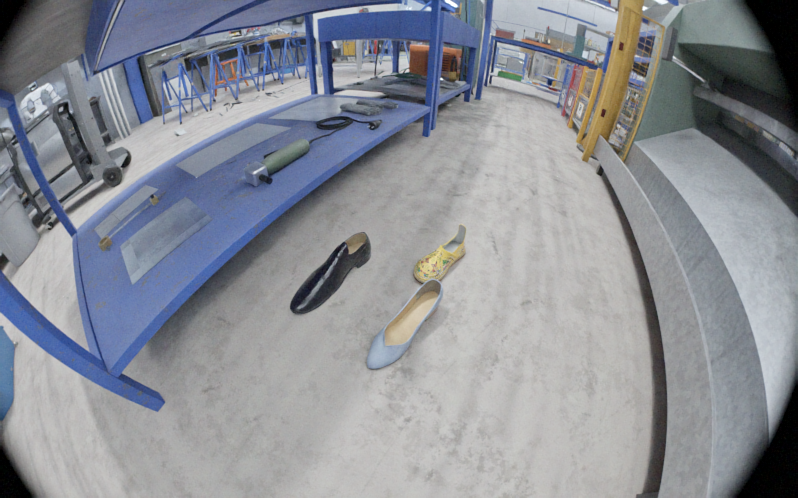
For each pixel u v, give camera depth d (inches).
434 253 27.39
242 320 23.22
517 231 33.71
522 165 49.83
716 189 18.18
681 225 23.97
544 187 43.44
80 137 38.11
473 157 50.85
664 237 20.04
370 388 19.18
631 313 22.58
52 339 5.79
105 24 6.00
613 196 43.73
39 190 27.17
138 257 18.50
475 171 46.14
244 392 17.93
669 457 6.72
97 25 6.57
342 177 43.37
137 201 26.33
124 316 13.72
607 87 40.83
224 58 163.70
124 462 9.37
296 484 12.83
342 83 120.40
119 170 47.04
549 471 12.48
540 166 50.42
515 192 41.33
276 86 131.11
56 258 26.64
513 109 91.77
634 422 13.19
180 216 23.23
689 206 22.13
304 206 37.22
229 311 23.84
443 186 41.63
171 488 9.65
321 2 27.26
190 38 27.57
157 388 16.24
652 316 21.66
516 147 57.59
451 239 29.38
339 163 30.98
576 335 21.64
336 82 124.16
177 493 9.52
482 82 91.97
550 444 14.24
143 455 10.86
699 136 26.46
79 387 12.49
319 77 146.18
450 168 46.52
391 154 50.35
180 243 20.09
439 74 52.21
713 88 16.03
